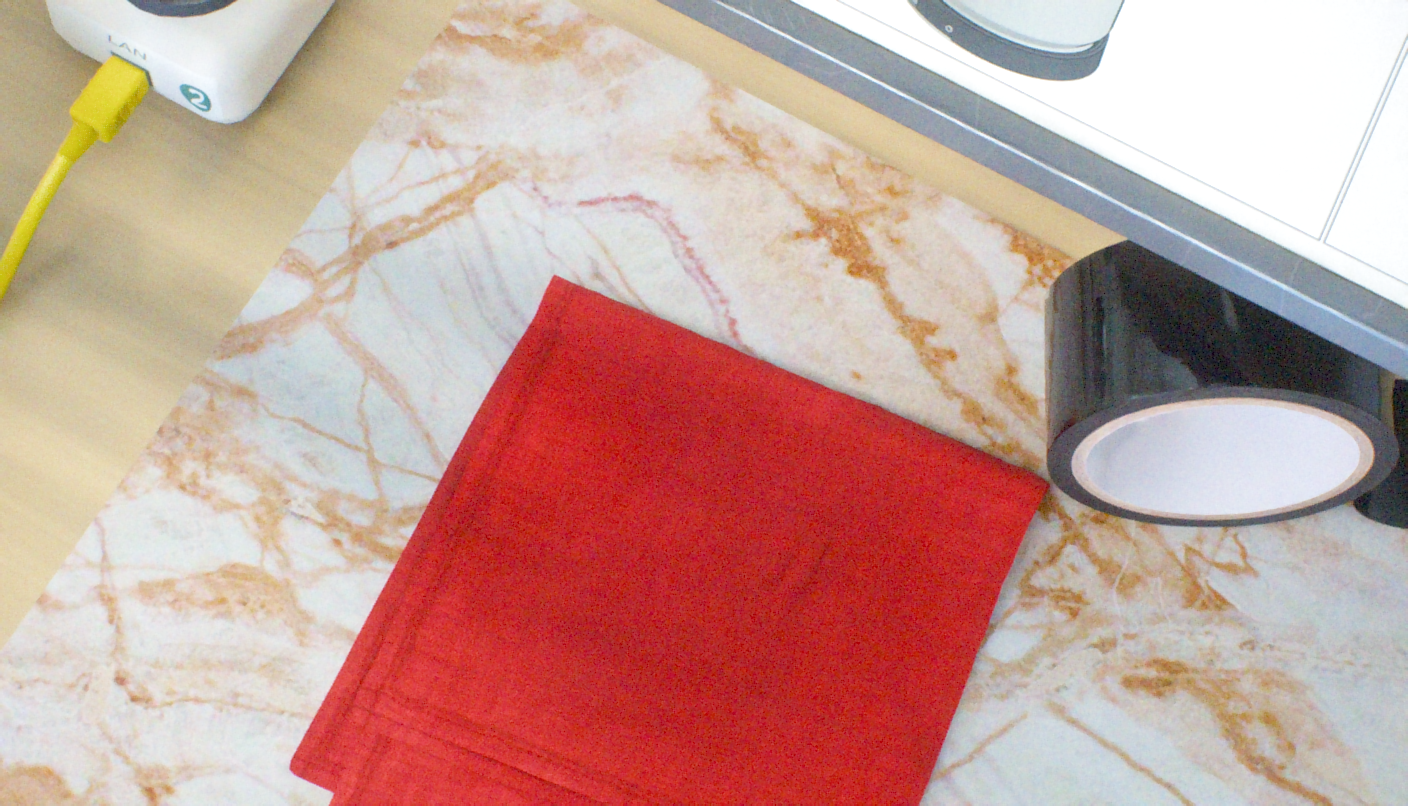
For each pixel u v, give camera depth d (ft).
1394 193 2.999
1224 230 3.086
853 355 3.549
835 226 3.608
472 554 3.442
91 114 3.560
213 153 3.643
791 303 3.572
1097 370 3.250
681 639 3.407
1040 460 3.503
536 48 3.692
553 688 3.386
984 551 3.425
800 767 3.355
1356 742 3.383
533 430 3.497
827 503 3.466
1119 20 3.029
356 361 3.543
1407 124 2.953
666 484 3.474
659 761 3.356
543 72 3.681
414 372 3.539
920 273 3.587
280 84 3.677
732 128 3.654
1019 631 3.428
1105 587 3.447
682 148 3.645
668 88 3.673
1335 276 3.073
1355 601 3.443
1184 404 3.212
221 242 3.601
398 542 3.463
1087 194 3.098
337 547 3.461
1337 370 3.216
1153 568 3.456
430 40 3.700
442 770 3.359
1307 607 3.440
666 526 3.455
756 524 3.457
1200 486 3.451
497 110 3.662
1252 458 3.454
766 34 3.164
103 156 3.641
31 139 3.649
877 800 3.338
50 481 3.492
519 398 3.511
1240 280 3.074
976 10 3.095
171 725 3.384
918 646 3.401
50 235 3.604
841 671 3.395
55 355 3.548
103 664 3.409
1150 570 3.455
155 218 3.612
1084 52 3.067
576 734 3.367
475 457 3.485
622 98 3.668
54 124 3.656
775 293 3.577
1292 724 3.391
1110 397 3.227
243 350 3.548
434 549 3.444
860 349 3.551
